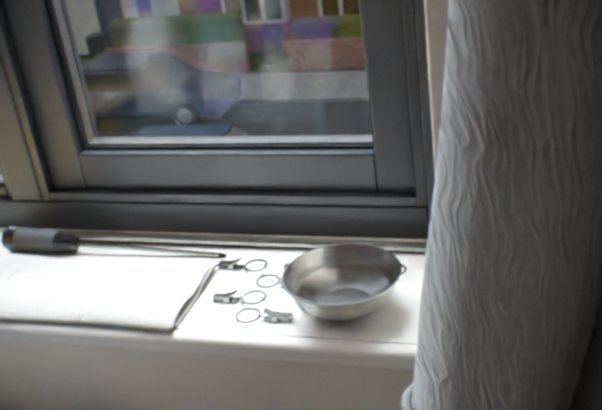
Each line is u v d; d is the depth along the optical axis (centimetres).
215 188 107.5
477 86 57.9
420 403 73.9
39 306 95.1
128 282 97.4
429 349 70.5
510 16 54.3
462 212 62.6
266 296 92.7
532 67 54.4
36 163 111.6
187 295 93.6
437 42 68.9
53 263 104.1
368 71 94.9
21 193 114.3
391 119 96.7
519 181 57.9
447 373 69.5
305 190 104.1
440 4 67.5
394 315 87.3
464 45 57.6
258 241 103.0
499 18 55.0
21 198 114.7
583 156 54.0
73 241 107.3
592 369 62.3
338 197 101.5
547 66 53.7
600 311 60.2
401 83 94.4
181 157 106.8
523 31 54.1
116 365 95.8
